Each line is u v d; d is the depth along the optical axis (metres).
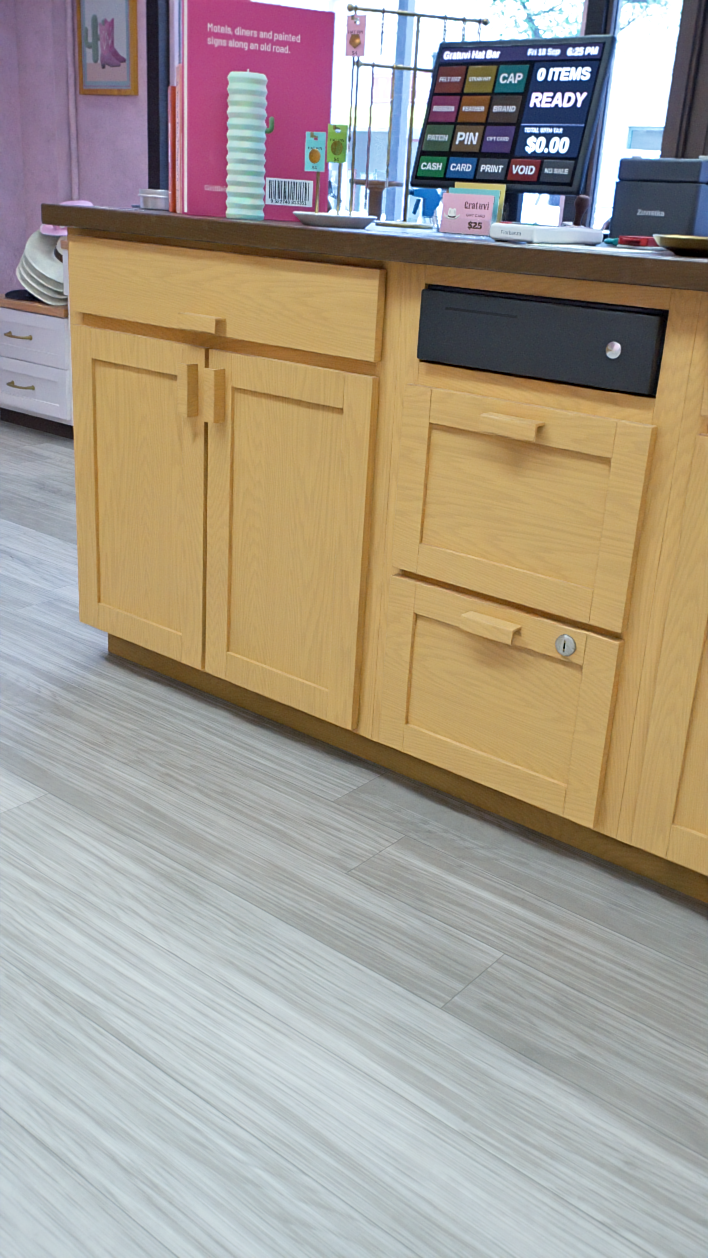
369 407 1.758
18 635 2.525
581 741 1.660
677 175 1.748
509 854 1.790
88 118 4.648
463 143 1.977
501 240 1.615
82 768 1.969
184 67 1.937
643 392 1.481
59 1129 1.222
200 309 1.933
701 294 1.421
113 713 2.181
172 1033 1.367
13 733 2.078
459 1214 1.150
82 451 2.220
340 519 1.849
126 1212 1.129
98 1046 1.340
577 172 1.855
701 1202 1.185
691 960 1.565
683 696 1.542
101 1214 1.126
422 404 1.695
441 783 1.966
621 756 1.648
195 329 1.915
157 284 1.983
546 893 1.694
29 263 4.348
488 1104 1.291
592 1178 1.204
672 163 1.748
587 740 1.654
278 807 1.883
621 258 1.430
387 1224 1.134
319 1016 1.410
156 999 1.422
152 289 1.994
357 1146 1.223
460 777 1.936
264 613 2.022
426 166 2.022
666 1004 1.474
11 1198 1.138
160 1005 1.412
